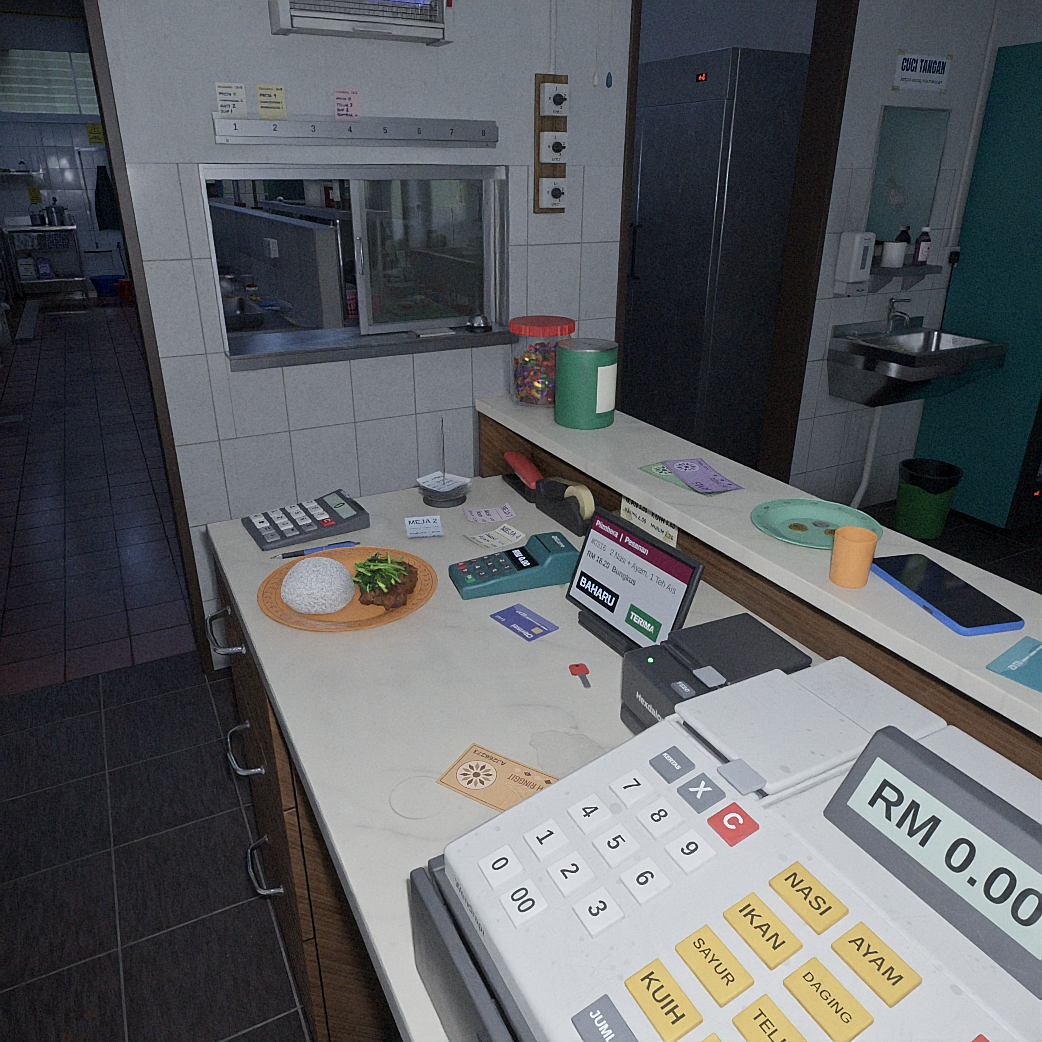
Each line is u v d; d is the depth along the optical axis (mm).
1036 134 3107
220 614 1263
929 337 3460
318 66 2096
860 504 3827
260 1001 1545
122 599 2996
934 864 459
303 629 1060
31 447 4643
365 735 861
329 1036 1324
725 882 484
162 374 2178
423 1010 578
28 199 10137
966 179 3373
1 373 6338
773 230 3787
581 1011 431
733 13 4102
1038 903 416
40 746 2229
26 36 9561
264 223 4212
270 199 11374
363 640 1036
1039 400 3291
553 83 2360
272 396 2347
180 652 2668
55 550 3381
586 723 881
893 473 3858
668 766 564
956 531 3592
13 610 2920
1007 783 545
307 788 807
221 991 1564
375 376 2473
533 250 2568
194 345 2199
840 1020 402
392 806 765
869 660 938
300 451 2446
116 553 3357
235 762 1274
